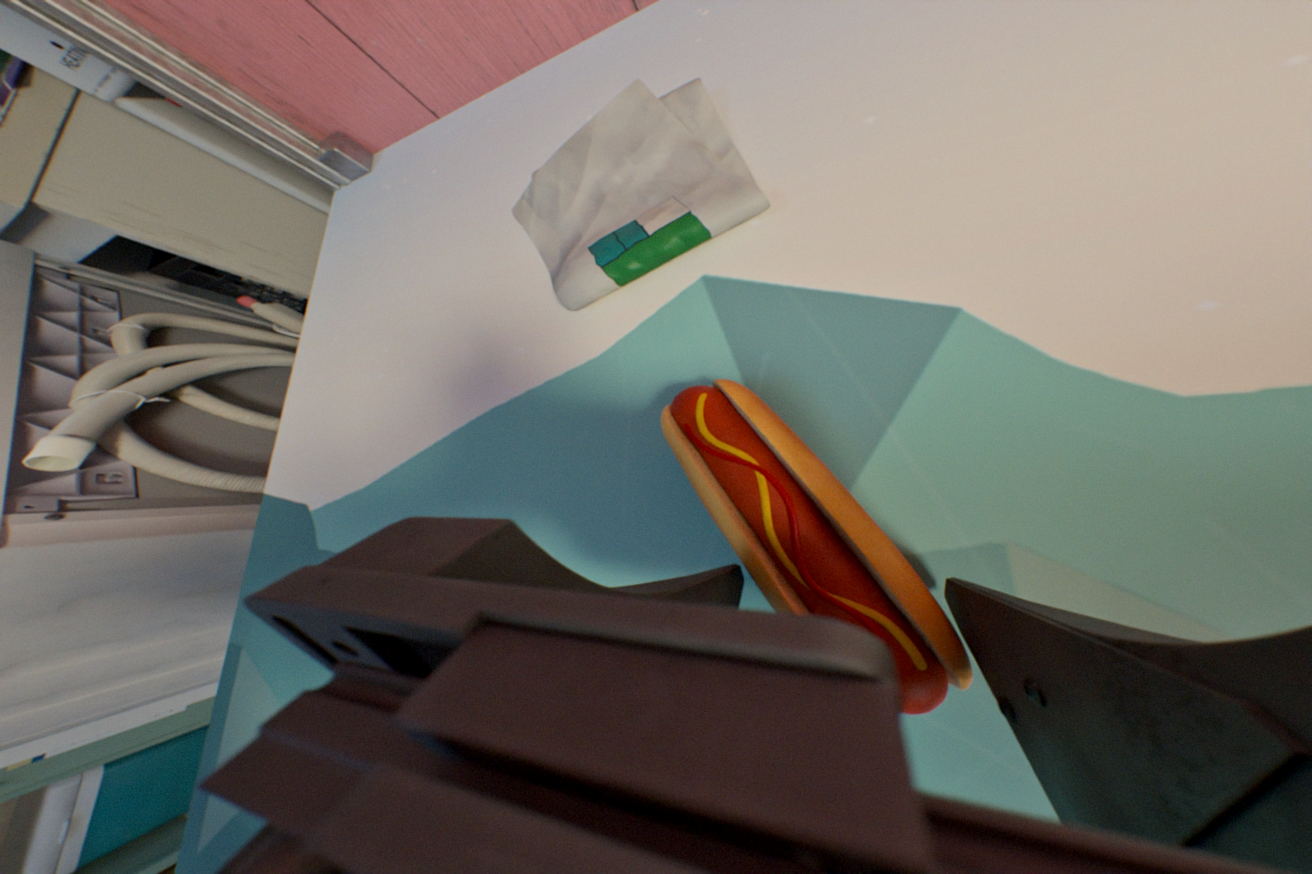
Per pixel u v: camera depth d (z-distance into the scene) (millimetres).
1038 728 72
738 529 123
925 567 127
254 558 289
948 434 133
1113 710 52
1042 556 117
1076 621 64
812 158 175
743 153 190
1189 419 110
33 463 315
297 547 270
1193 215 119
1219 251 115
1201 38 128
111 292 524
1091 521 114
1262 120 117
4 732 458
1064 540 116
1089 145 134
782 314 165
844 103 174
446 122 310
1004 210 140
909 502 133
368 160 342
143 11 243
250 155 582
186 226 603
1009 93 148
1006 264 136
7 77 472
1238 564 101
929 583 126
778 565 121
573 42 261
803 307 162
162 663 515
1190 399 111
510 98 281
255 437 484
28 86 487
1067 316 126
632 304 198
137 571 361
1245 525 102
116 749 1108
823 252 164
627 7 242
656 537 167
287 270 711
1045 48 146
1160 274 119
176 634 482
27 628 348
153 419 421
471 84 289
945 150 153
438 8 242
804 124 180
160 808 1227
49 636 370
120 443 367
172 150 596
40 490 320
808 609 116
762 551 123
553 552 186
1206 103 124
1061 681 63
